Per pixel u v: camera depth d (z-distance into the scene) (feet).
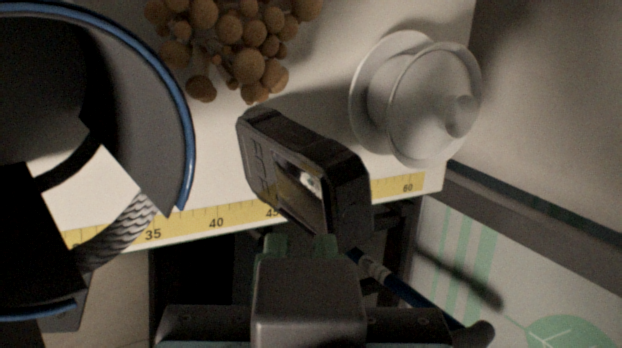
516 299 2.612
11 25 1.062
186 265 4.656
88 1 1.120
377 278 2.765
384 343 0.587
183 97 0.727
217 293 4.910
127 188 1.296
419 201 3.042
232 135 1.399
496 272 2.690
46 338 4.328
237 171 1.442
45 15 0.613
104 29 0.652
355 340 0.510
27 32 1.080
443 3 1.634
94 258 0.827
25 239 0.861
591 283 2.294
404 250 2.995
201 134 1.352
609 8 2.221
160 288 4.619
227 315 0.625
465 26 1.713
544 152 2.535
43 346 2.375
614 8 2.205
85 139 1.129
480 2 2.727
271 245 0.857
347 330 0.506
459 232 2.856
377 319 0.628
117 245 0.833
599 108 2.302
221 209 1.452
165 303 4.694
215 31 1.071
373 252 3.459
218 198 1.438
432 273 3.052
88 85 1.147
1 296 0.710
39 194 1.000
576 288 2.352
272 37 1.166
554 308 2.450
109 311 4.546
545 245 2.390
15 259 0.804
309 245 4.069
